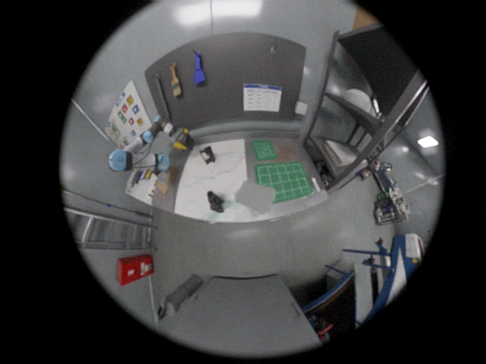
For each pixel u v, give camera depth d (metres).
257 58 0.172
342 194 1.123
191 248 0.603
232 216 0.313
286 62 0.177
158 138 0.427
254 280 0.345
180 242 0.605
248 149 0.550
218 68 0.196
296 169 0.460
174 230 0.705
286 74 0.246
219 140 0.593
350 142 0.650
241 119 0.527
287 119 0.545
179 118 0.367
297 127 0.602
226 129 0.573
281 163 0.484
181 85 0.198
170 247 0.461
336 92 0.256
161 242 0.435
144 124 0.237
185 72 0.144
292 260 0.568
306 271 0.362
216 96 0.339
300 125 0.585
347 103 0.146
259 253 0.705
